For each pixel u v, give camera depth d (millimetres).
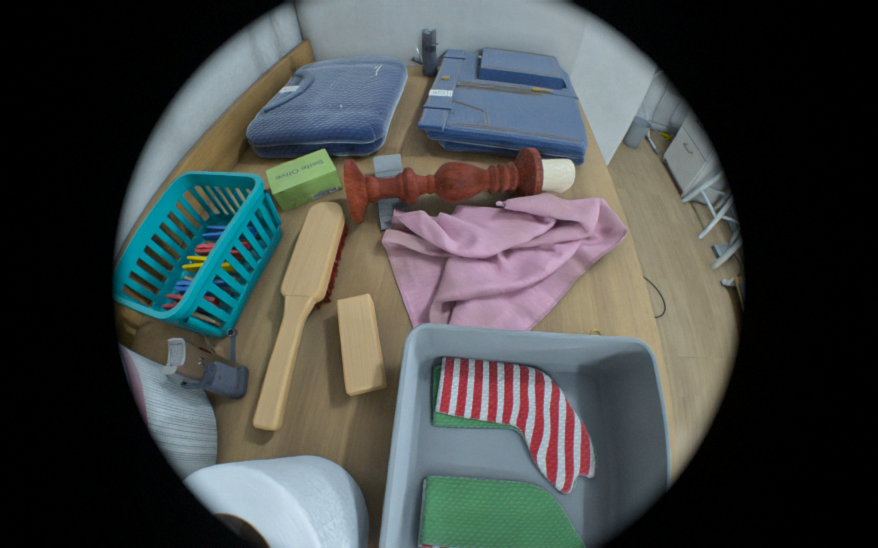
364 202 322
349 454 228
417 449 227
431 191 332
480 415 233
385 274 318
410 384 218
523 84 467
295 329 247
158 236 278
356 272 319
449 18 504
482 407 235
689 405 1009
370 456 227
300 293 264
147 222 260
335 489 173
